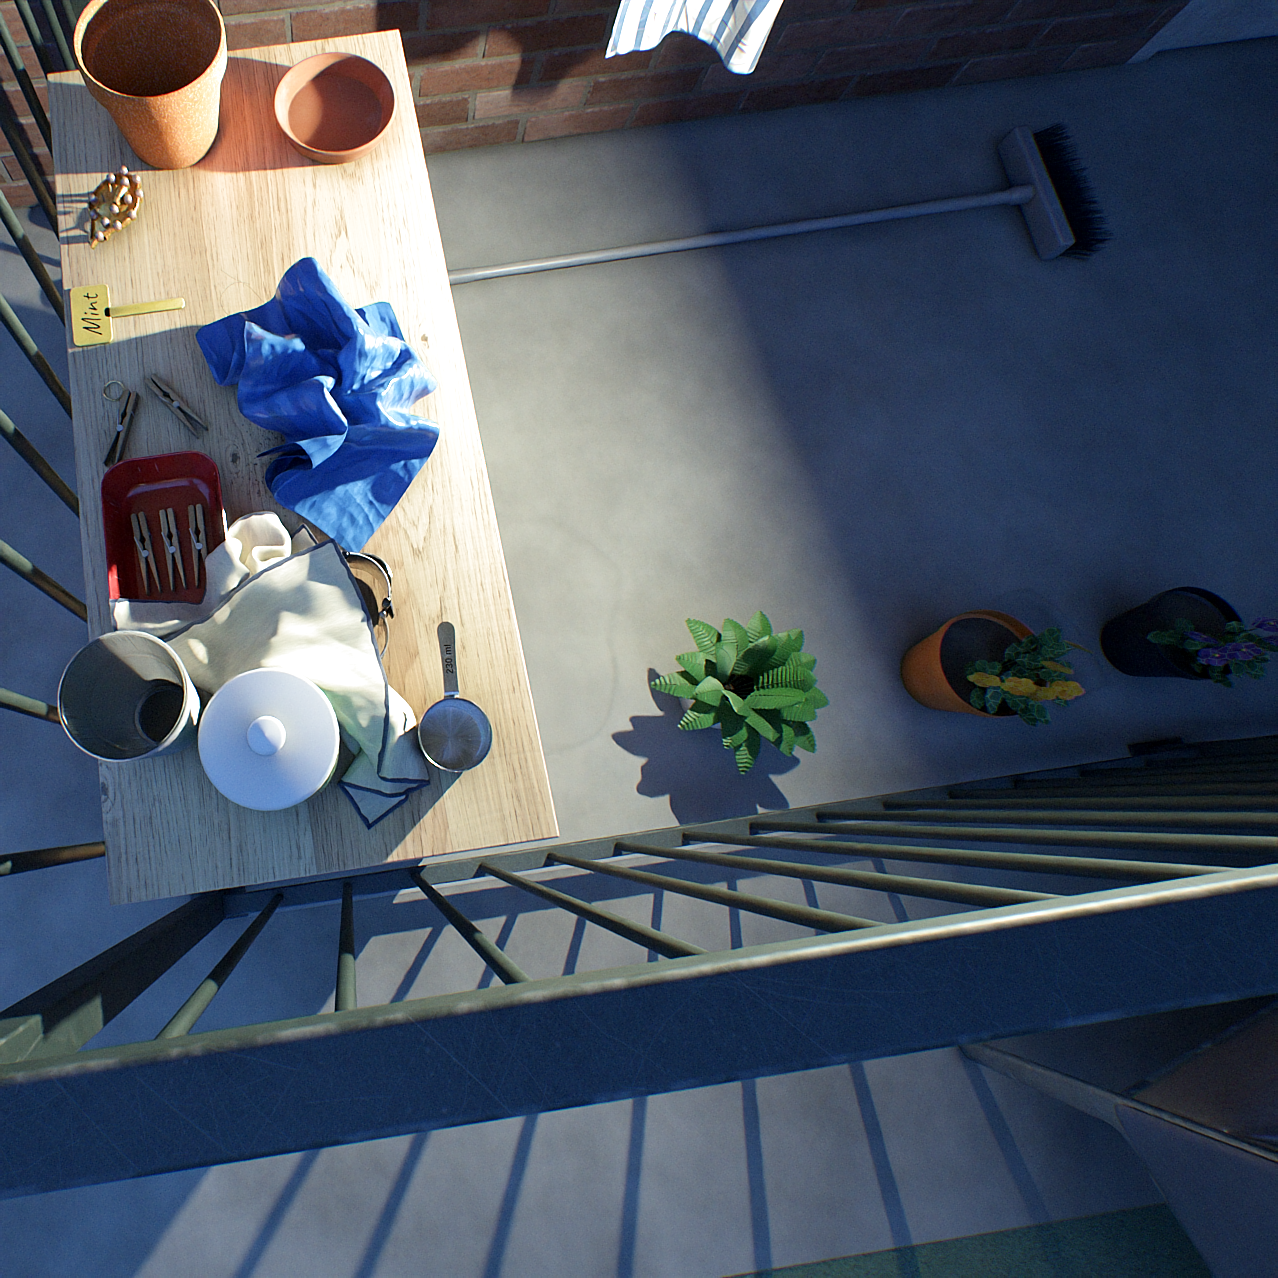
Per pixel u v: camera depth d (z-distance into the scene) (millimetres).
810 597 1571
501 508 1615
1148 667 1468
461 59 1583
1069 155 1798
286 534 754
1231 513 1606
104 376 807
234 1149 384
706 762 1500
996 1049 1311
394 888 1358
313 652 693
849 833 1107
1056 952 402
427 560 761
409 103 879
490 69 1612
